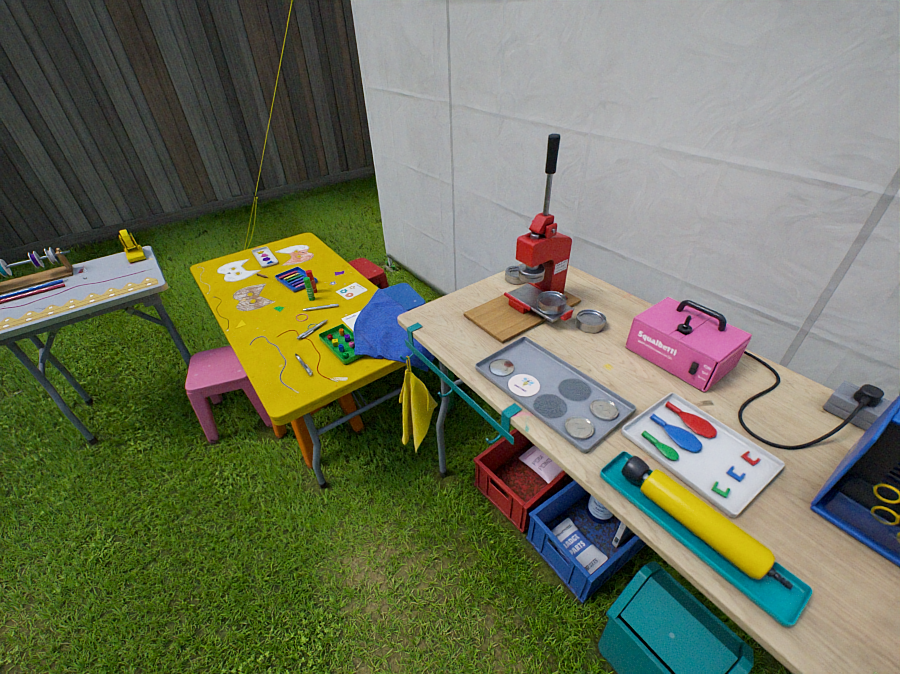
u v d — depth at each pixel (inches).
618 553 47.63
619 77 45.11
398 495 60.95
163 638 48.29
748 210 40.32
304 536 57.16
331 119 154.42
